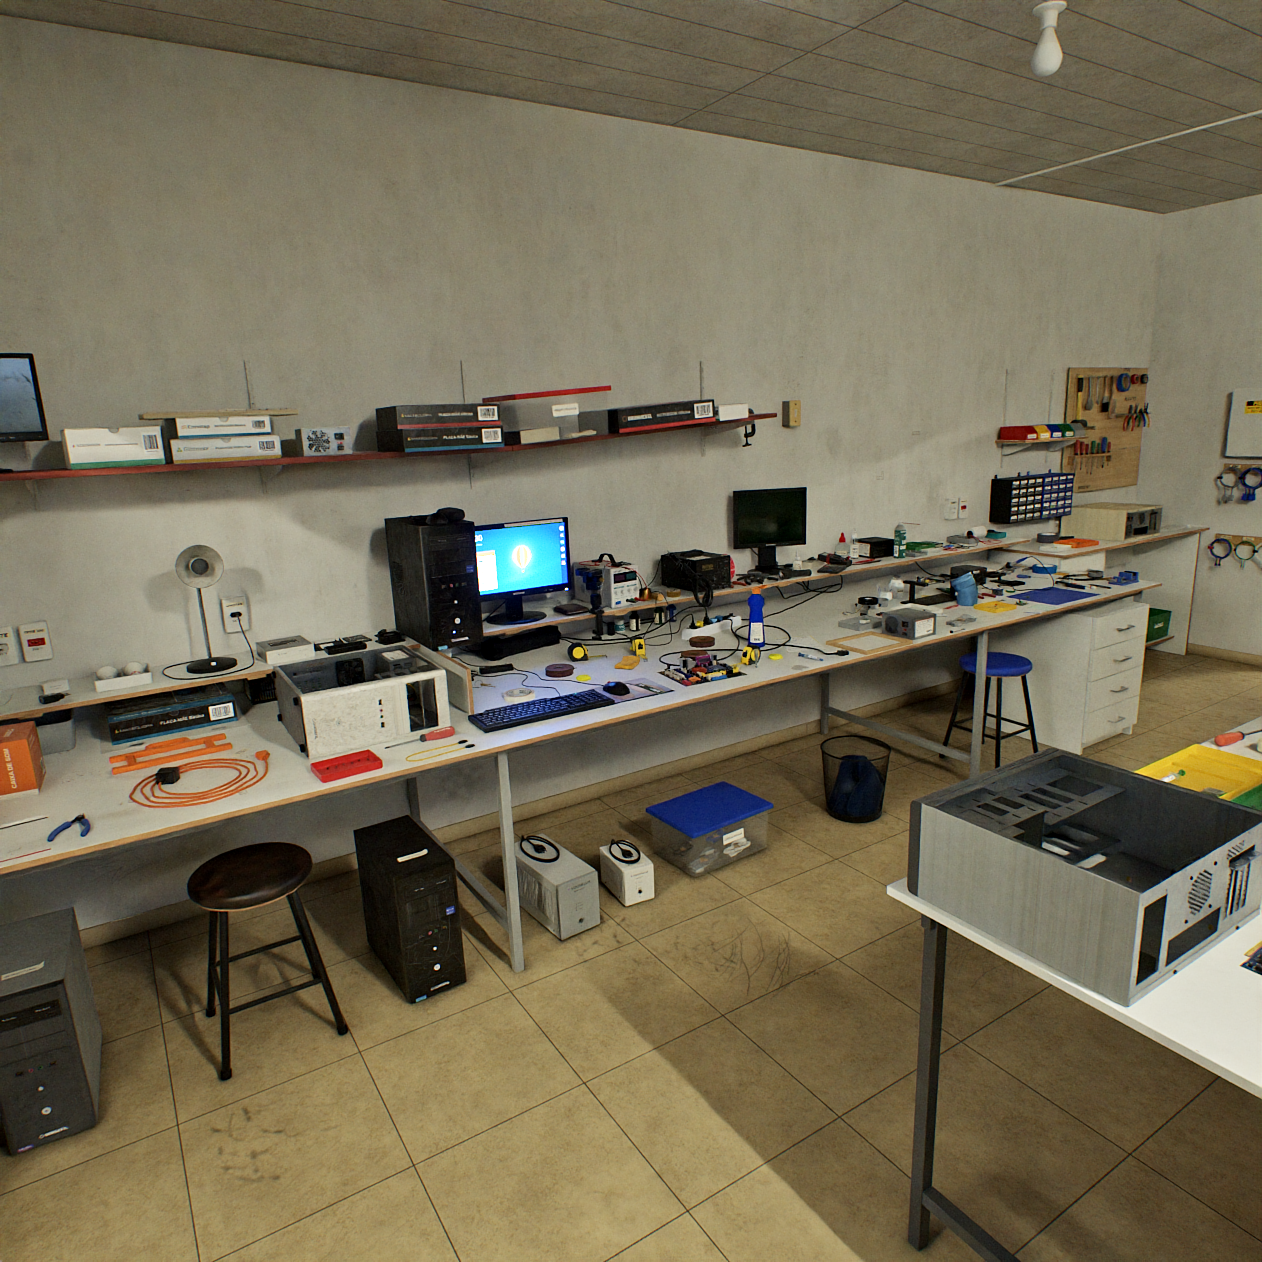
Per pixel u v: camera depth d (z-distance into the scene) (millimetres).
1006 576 4493
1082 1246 1708
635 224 3475
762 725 4362
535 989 2575
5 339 2469
